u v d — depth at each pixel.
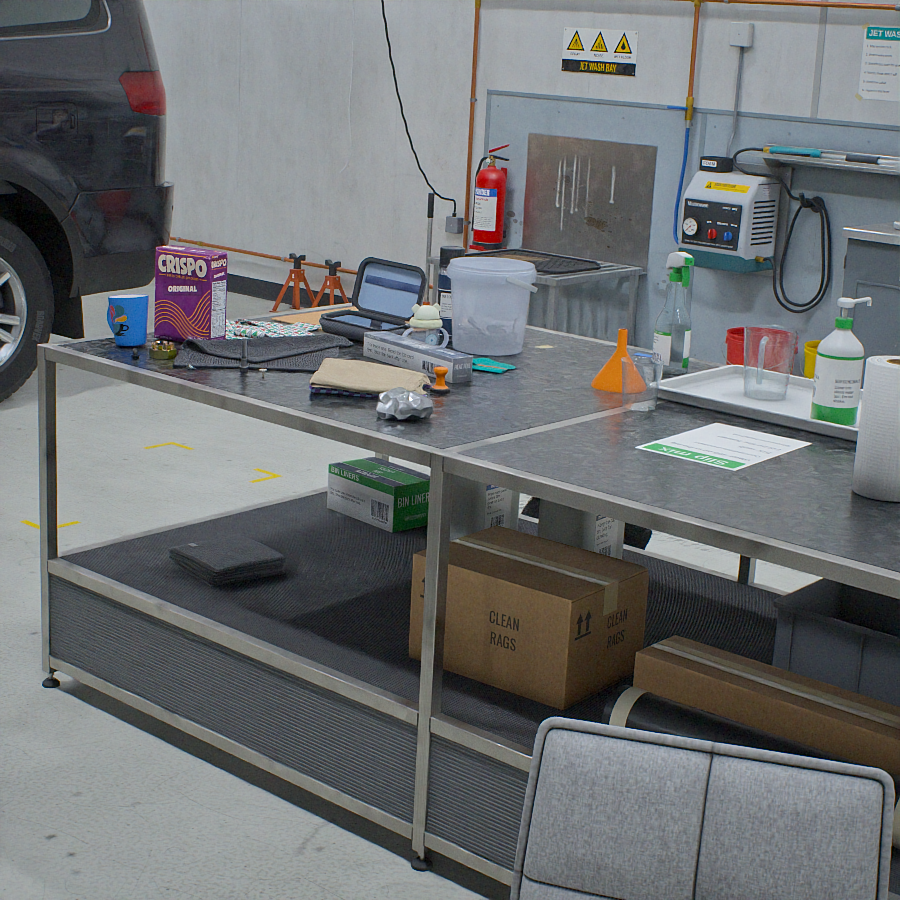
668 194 7.403
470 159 8.090
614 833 1.864
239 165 9.247
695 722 2.820
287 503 4.320
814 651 3.210
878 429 2.740
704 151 7.243
